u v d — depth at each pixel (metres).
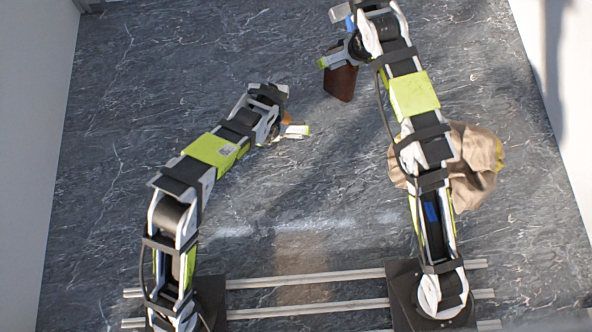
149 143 1.120
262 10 1.275
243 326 0.944
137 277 0.990
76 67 1.218
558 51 1.048
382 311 0.947
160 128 1.135
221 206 1.049
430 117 0.696
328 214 1.034
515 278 0.965
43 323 0.957
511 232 1.004
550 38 1.076
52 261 1.010
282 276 0.962
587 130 0.968
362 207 1.038
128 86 1.188
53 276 0.997
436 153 0.677
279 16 1.265
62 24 1.180
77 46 1.246
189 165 0.642
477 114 1.124
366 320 0.941
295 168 1.081
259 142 0.794
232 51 1.222
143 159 1.103
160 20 1.273
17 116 0.953
